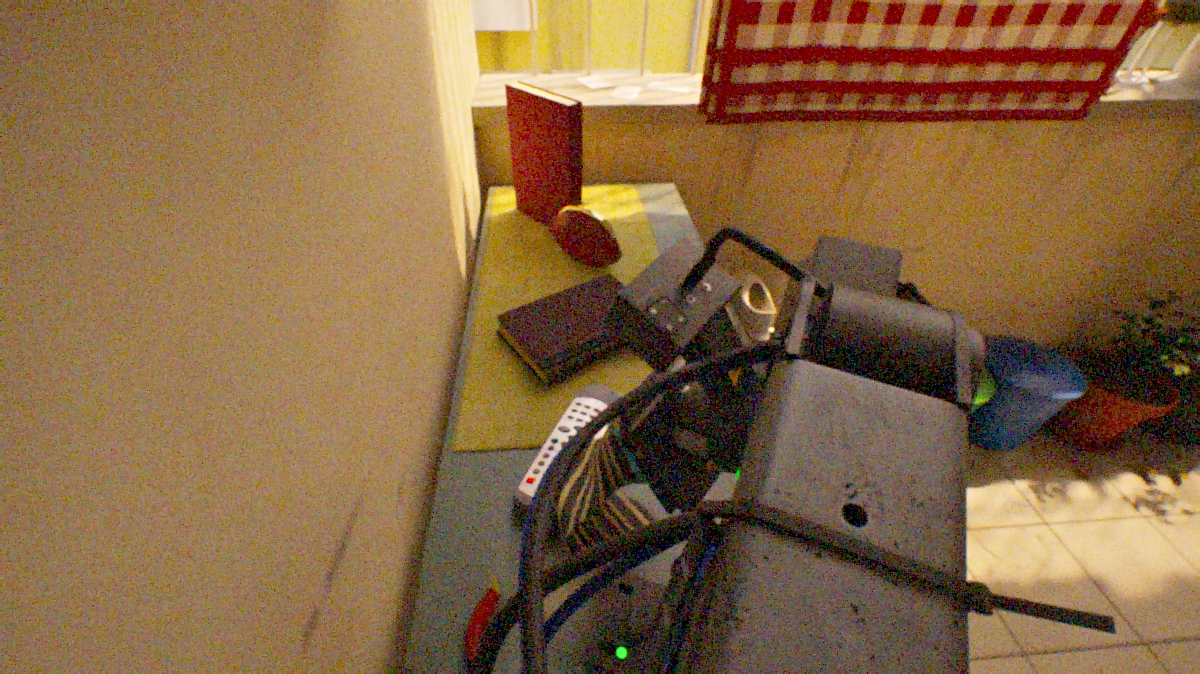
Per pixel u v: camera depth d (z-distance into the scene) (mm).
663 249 861
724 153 1132
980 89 869
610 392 570
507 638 400
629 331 273
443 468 520
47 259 151
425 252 593
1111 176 1250
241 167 247
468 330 690
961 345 166
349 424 361
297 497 287
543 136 802
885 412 152
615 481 444
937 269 1400
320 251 327
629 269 808
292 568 279
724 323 279
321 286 327
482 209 1089
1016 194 1262
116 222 175
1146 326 1623
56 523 150
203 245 218
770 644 116
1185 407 1535
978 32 810
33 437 145
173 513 196
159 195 195
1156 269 1465
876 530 131
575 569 153
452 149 783
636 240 880
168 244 199
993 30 810
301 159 307
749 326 1138
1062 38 824
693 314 267
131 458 178
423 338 569
